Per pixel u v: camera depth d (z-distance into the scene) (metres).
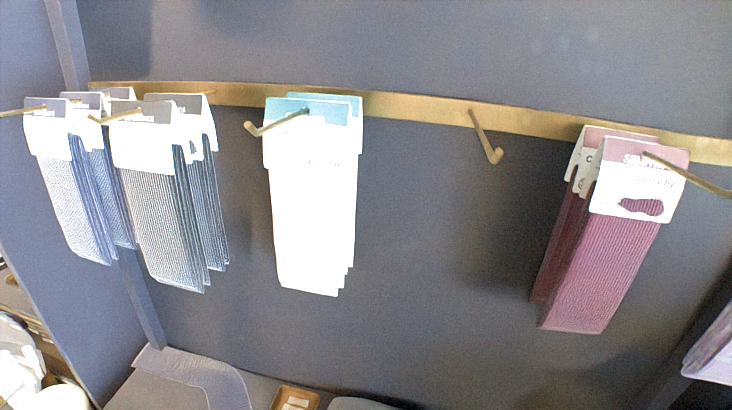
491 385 0.588
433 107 0.395
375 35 0.381
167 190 0.346
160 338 0.750
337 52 0.399
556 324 0.372
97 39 0.460
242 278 0.603
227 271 0.605
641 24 0.307
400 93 0.397
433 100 0.391
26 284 0.483
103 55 0.470
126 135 0.333
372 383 0.656
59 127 0.352
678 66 0.314
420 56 0.380
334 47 0.397
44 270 0.513
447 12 0.352
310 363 0.670
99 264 0.634
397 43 0.379
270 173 0.368
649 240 0.300
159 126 0.320
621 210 0.296
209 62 0.439
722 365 0.287
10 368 0.667
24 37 0.432
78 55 0.463
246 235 0.556
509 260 0.467
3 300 0.558
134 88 0.474
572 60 0.341
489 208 0.441
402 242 0.494
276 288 0.593
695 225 0.380
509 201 0.431
